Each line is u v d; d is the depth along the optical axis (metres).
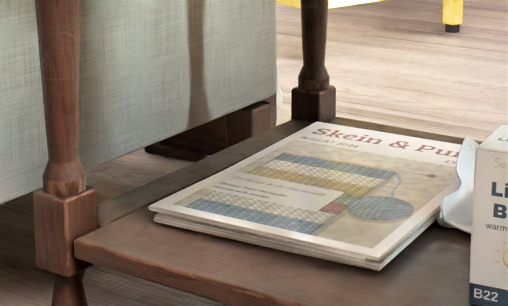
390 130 1.199
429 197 0.942
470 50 2.349
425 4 2.917
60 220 0.885
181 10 1.241
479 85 2.045
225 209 0.913
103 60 1.134
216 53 1.309
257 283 0.805
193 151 1.601
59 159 0.888
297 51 2.338
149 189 1.008
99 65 1.129
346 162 1.038
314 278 0.814
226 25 1.321
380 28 2.590
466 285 0.800
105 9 1.129
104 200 1.431
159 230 0.908
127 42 1.164
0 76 1.011
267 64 1.410
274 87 1.431
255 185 0.973
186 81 1.262
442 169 1.017
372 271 0.826
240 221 0.886
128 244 0.877
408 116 1.835
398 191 0.958
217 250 0.866
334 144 1.095
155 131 1.221
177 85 1.248
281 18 2.714
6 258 1.238
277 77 1.594
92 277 1.190
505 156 0.740
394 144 1.095
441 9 2.842
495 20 2.691
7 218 1.362
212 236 0.895
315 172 1.009
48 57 0.871
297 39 2.462
